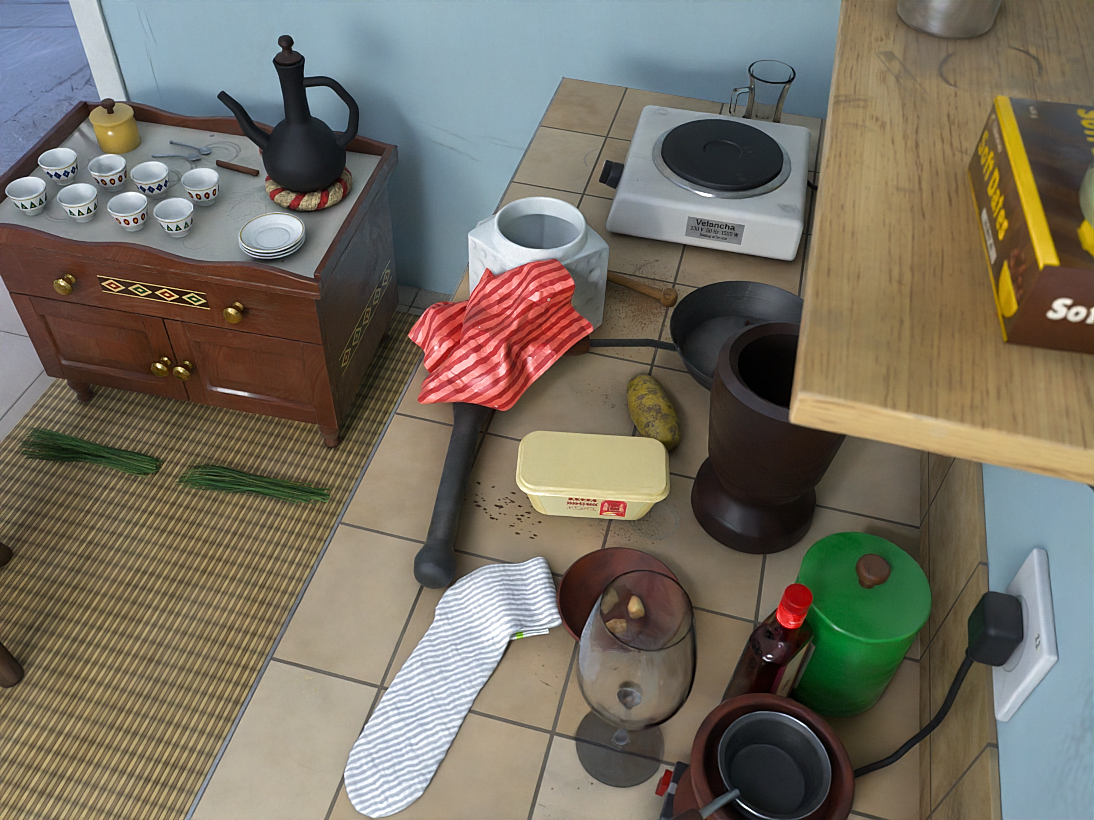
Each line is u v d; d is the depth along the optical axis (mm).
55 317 1823
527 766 793
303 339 1715
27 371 2080
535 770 791
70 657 1627
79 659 1625
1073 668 569
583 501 934
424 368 1099
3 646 1565
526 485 919
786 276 1230
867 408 412
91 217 1711
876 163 537
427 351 1072
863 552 790
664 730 817
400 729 806
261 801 767
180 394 1897
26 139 2679
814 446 823
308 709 820
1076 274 408
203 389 1872
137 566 1752
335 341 1773
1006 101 497
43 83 2883
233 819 757
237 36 1949
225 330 1741
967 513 817
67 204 1667
